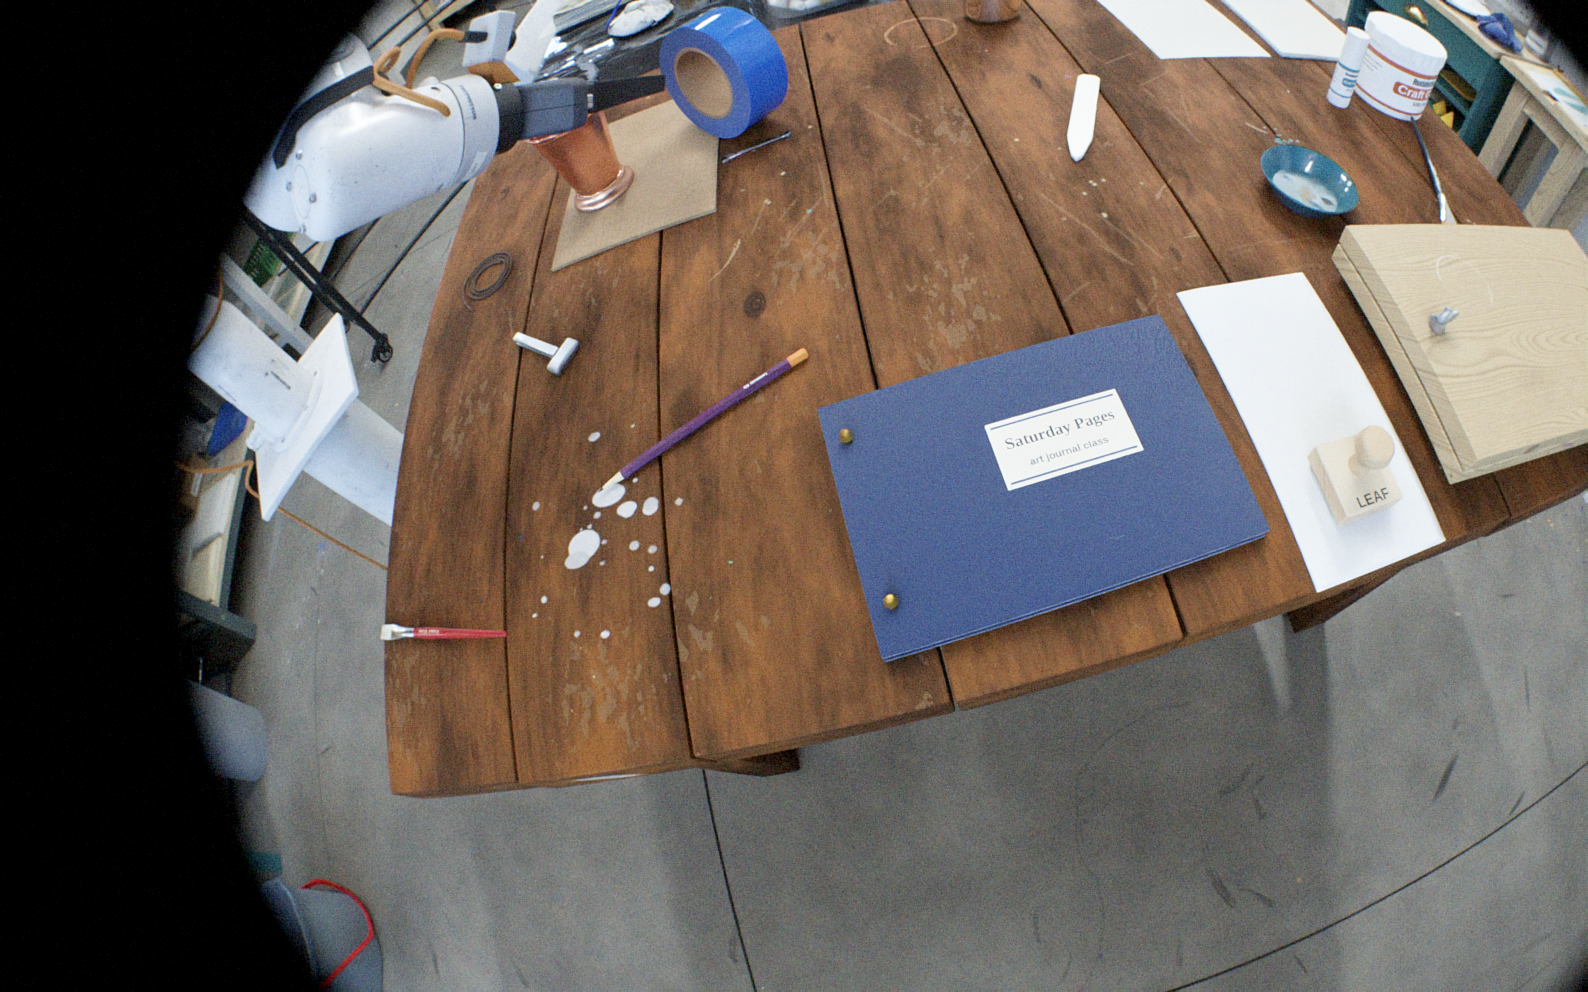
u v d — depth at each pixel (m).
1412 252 0.410
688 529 0.427
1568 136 0.883
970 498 0.406
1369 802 1.012
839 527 0.419
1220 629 0.397
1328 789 1.032
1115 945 0.976
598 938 1.019
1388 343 0.416
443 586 0.428
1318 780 1.040
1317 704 1.089
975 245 0.494
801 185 0.538
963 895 1.030
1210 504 0.393
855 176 0.536
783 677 0.388
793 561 0.413
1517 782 0.971
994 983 0.968
